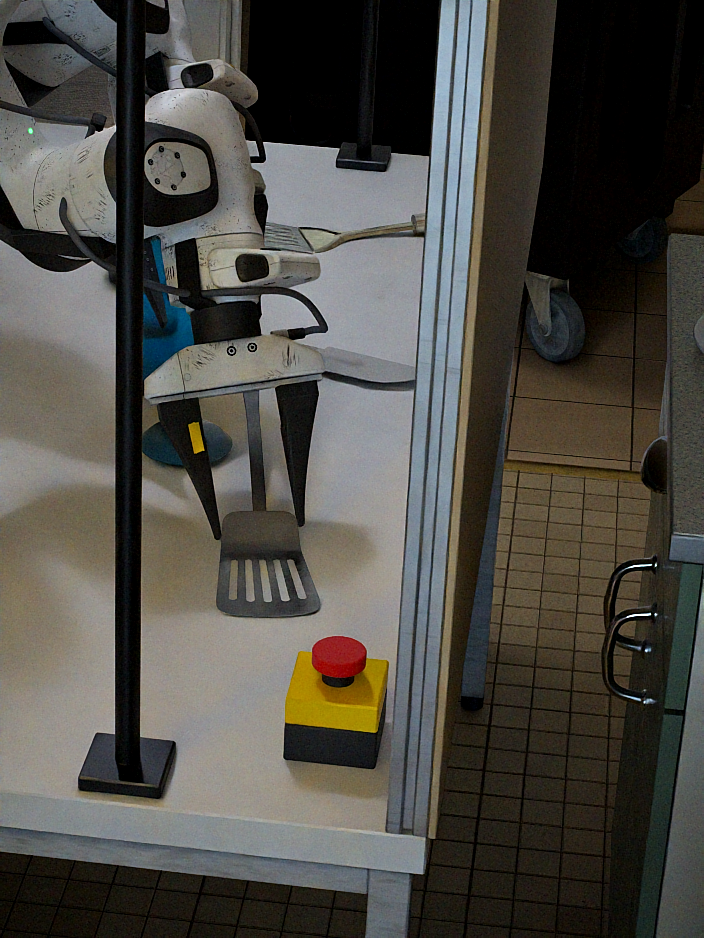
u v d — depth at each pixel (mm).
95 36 2146
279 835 1716
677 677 1967
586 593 3522
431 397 1549
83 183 1979
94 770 1736
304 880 1744
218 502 2127
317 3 4409
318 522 2103
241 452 2213
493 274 1728
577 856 2955
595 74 3971
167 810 1719
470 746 3159
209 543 2061
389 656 1914
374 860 1716
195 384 2042
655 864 2053
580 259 4140
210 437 2195
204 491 2046
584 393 4120
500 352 2044
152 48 2194
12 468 2165
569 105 3984
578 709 3247
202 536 2071
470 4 1428
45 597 1970
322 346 2427
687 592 1931
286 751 1775
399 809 1693
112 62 2200
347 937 2798
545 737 3184
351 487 2163
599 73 3975
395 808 1693
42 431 2233
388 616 1968
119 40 1499
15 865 2888
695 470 1998
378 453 2224
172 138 1984
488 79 1446
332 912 2838
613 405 4083
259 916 2824
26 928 2784
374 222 2729
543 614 3463
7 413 2262
